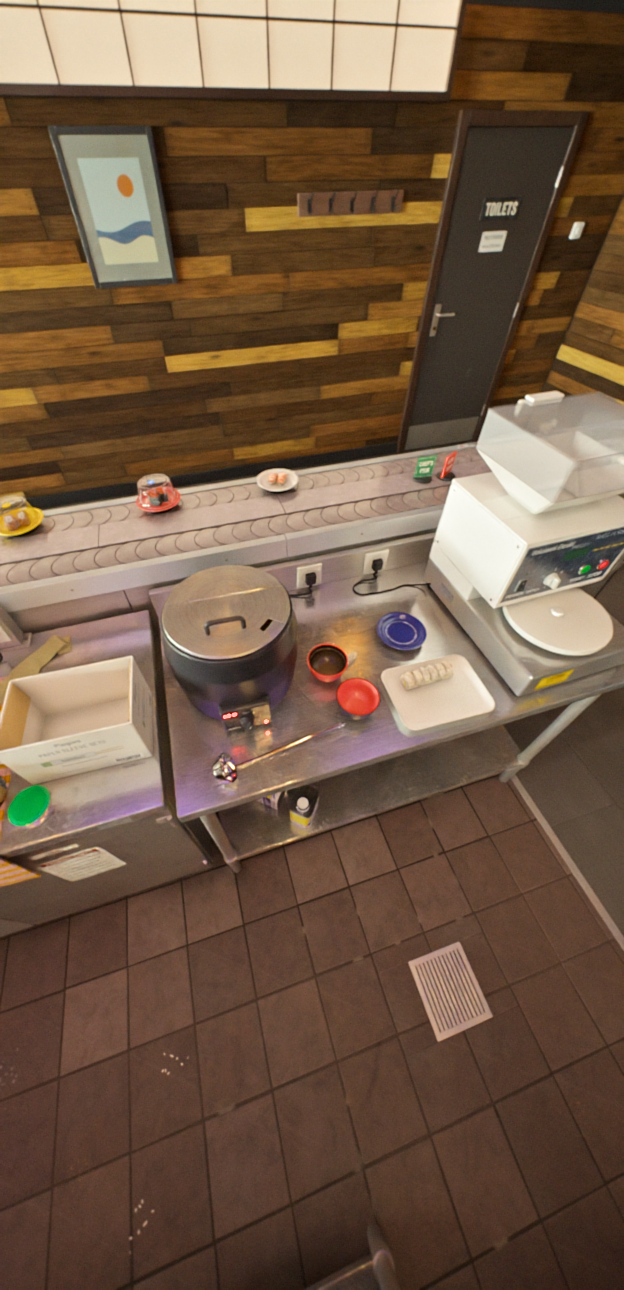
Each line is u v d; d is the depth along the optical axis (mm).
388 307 2957
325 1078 1198
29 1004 1314
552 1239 1012
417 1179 1075
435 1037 1251
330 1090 1182
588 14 2210
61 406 2828
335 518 1304
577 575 1068
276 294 2714
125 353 2710
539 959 1371
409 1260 995
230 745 991
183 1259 1002
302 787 1418
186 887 1523
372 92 2141
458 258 2841
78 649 1161
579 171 2697
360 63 2074
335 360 3117
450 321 3127
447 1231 1022
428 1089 1180
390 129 2313
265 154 2246
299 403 3273
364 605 1305
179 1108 1163
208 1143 1120
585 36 2265
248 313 2753
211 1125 1141
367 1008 1297
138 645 1168
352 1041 1248
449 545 1181
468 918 1449
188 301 2610
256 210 2393
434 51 2115
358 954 1387
